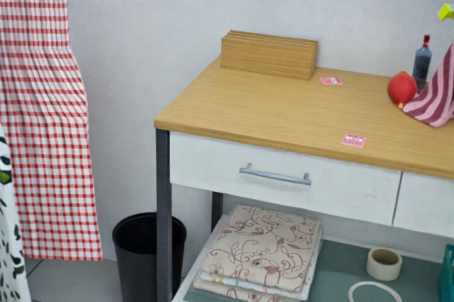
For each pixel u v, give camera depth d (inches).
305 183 52.22
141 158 81.89
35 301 82.92
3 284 56.29
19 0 55.79
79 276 87.75
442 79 58.26
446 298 63.29
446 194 50.65
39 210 65.69
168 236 61.21
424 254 75.69
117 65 76.94
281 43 65.73
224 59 67.29
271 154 53.80
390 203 52.47
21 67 58.48
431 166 49.56
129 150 81.91
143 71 76.23
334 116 57.42
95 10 74.59
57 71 58.90
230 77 65.21
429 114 57.90
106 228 88.90
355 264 72.99
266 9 68.42
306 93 62.14
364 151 51.38
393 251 72.39
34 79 59.07
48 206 65.55
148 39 74.18
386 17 65.04
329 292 68.37
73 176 64.18
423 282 70.58
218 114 56.73
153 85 76.66
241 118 56.16
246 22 69.72
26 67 58.50
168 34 73.14
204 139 55.12
